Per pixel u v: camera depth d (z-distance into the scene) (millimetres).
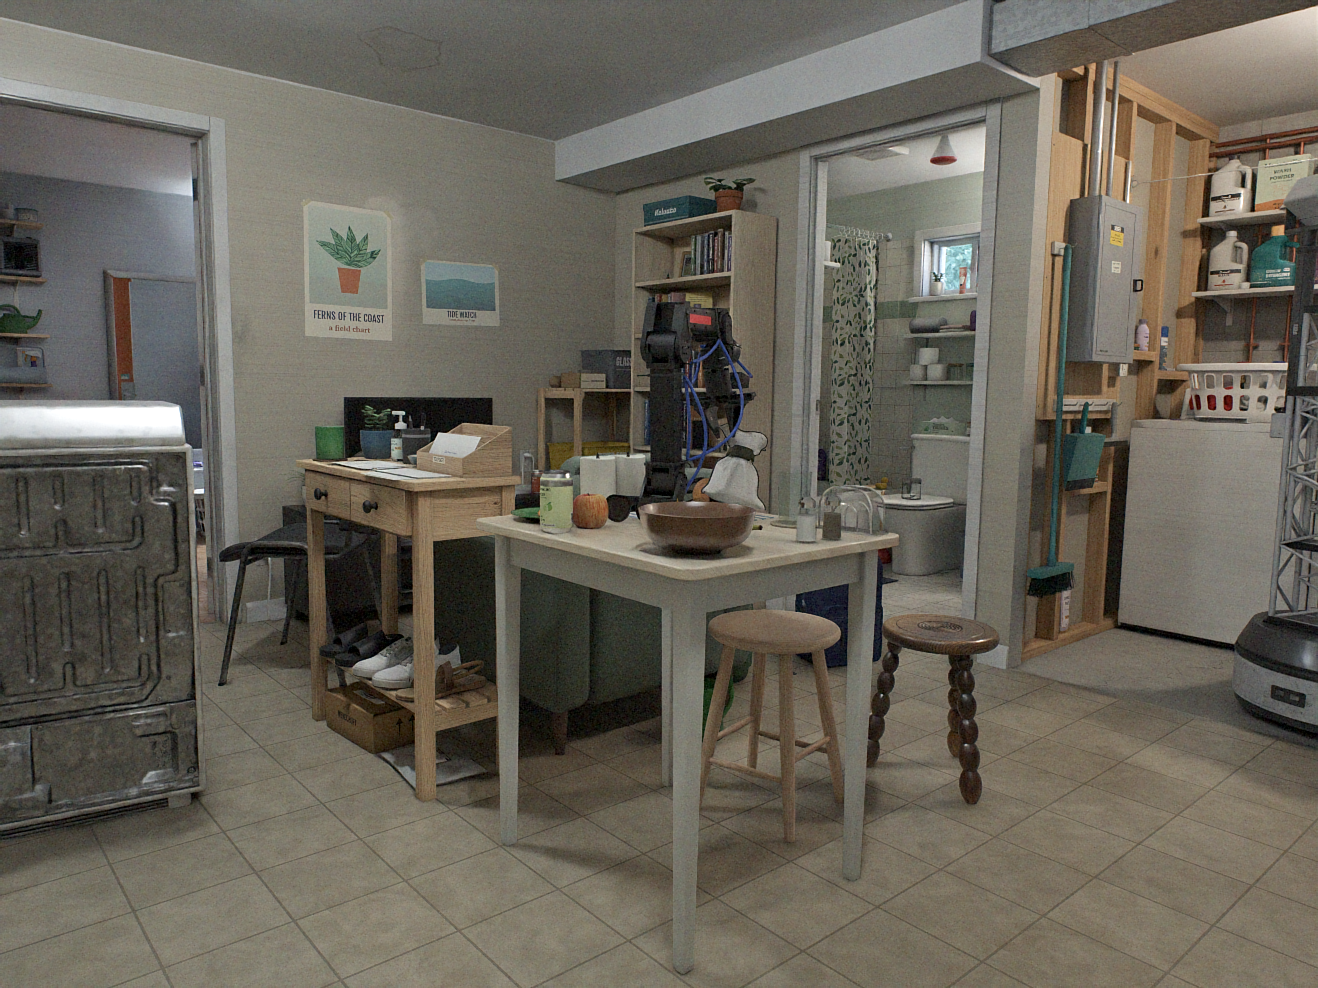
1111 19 2675
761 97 3657
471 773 2401
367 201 4123
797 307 4077
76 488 2035
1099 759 2594
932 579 5043
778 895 1874
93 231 5916
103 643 2099
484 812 2220
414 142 4242
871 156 4834
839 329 5458
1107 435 3871
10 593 1990
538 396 4778
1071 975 1630
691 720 1562
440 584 2921
